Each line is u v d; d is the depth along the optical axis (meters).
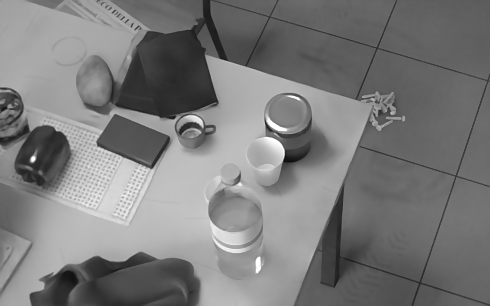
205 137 2.108
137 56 2.192
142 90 2.152
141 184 2.048
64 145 2.027
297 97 2.016
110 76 2.137
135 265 1.940
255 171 2.000
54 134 2.018
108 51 2.217
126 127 2.095
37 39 2.232
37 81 2.176
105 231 1.996
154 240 1.988
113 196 2.033
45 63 2.200
